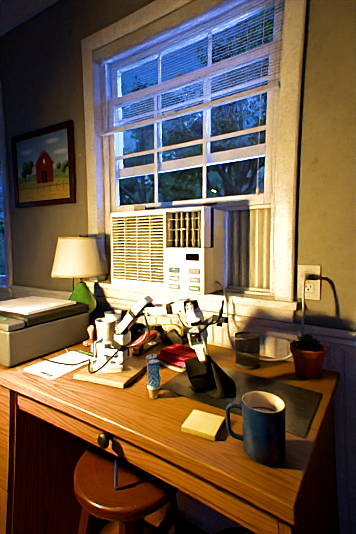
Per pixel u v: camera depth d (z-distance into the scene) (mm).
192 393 861
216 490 641
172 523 1066
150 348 1197
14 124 1973
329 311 1051
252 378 954
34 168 1877
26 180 1926
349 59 997
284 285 1108
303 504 642
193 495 678
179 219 1212
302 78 1067
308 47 1056
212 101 1251
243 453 636
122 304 1536
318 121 1045
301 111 1071
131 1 1435
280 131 1098
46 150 1807
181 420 742
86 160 1625
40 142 1831
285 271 1104
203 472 609
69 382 940
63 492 1188
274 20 1121
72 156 1680
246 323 1191
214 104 1248
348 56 998
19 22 1861
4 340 1048
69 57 1672
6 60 1969
